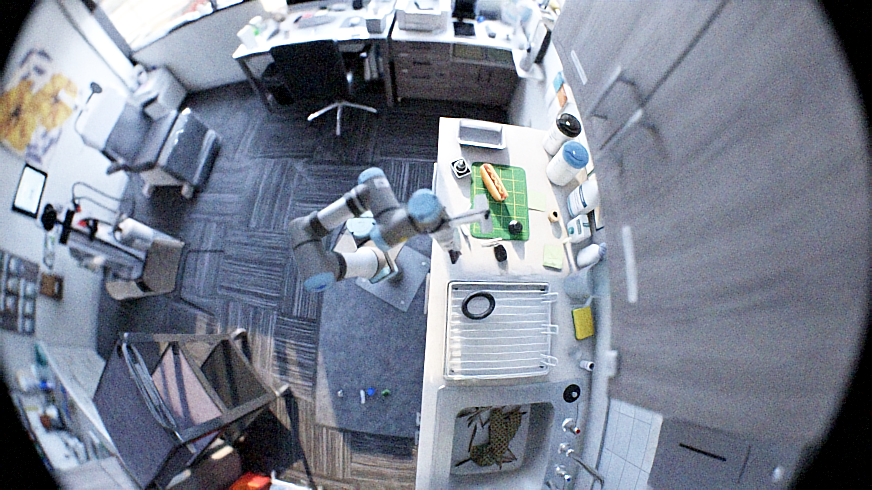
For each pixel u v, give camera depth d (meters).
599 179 0.448
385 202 0.556
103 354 1.259
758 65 0.090
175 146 1.519
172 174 1.555
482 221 0.601
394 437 1.397
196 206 1.871
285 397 1.444
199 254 1.734
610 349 0.357
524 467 0.757
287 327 1.609
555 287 0.853
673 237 0.256
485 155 1.010
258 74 2.339
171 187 1.930
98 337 1.309
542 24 1.228
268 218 1.855
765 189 0.115
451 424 0.701
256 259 1.750
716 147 0.178
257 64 2.202
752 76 0.103
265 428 1.343
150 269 1.239
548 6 1.007
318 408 1.436
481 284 0.826
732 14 0.095
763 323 0.102
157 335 0.799
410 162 2.029
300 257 0.556
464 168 0.950
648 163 0.307
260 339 1.566
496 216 0.927
